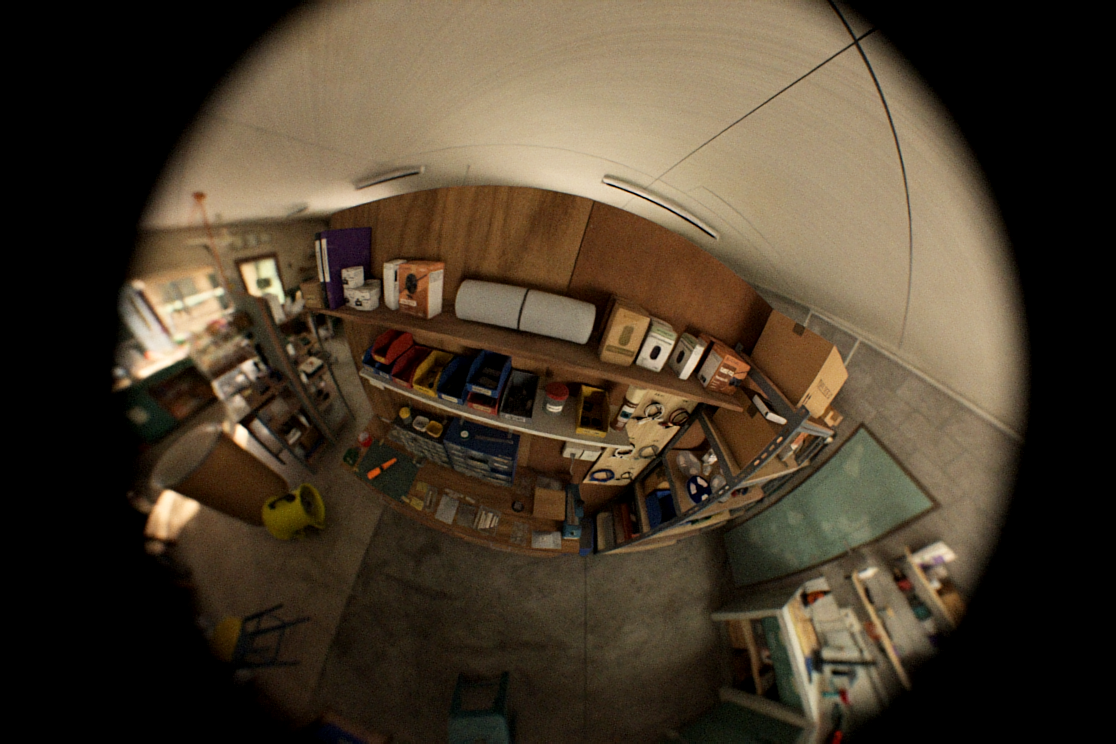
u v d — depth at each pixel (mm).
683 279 531
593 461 1068
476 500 845
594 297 585
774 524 901
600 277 550
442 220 417
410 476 775
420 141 443
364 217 323
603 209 430
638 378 469
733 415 632
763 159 215
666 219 1623
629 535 1066
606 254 509
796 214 327
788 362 404
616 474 1112
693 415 838
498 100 273
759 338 558
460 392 636
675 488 792
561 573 1094
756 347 572
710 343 557
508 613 691
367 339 642
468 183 1513
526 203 419
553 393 632
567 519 857
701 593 880
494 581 893
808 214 265
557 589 960
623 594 963
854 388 497
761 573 699
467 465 925
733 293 530
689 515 625
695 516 655
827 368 262
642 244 483
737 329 607
